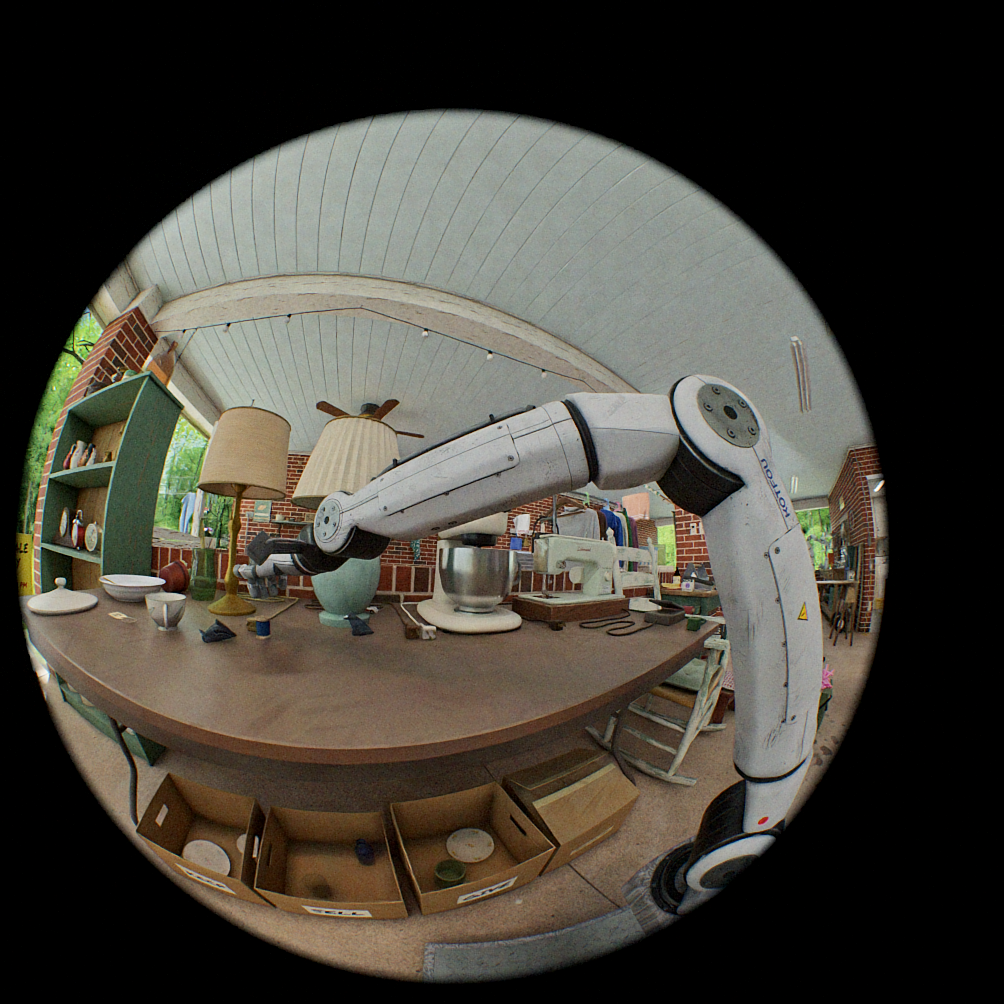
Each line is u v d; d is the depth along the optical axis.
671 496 0.178
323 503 0.265
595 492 5.032
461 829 0.502
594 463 0.174
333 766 0.180
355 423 0.512
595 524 1.677
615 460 0.158
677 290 0.608
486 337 1.290
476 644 0.478
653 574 1.194
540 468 0.183
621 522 1.847
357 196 0.354
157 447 0.523
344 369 1.845
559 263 0.776
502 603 0.997
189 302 0.509
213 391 1.664
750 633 0.092
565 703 0.242
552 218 0.481
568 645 0.461
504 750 0.244
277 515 3.277
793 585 0.063
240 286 0.651
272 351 1.423
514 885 0.246
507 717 0.223
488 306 1.199
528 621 0.693
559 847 0.293
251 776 0.530
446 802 0.503
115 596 0.240
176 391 1.187
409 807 0.465
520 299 1.116
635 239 0.418
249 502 3.266
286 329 1.235
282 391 2.009
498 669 0.354
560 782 0.536
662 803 0.412
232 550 0.492
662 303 0.769
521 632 0.572
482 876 0.308
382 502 0.227
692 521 1.923
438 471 0.206
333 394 2.209
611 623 0.617
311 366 1.731
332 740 0.163
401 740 0.180
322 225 0.488
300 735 0.157
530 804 0.463
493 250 0.769
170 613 0.254
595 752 0.596
